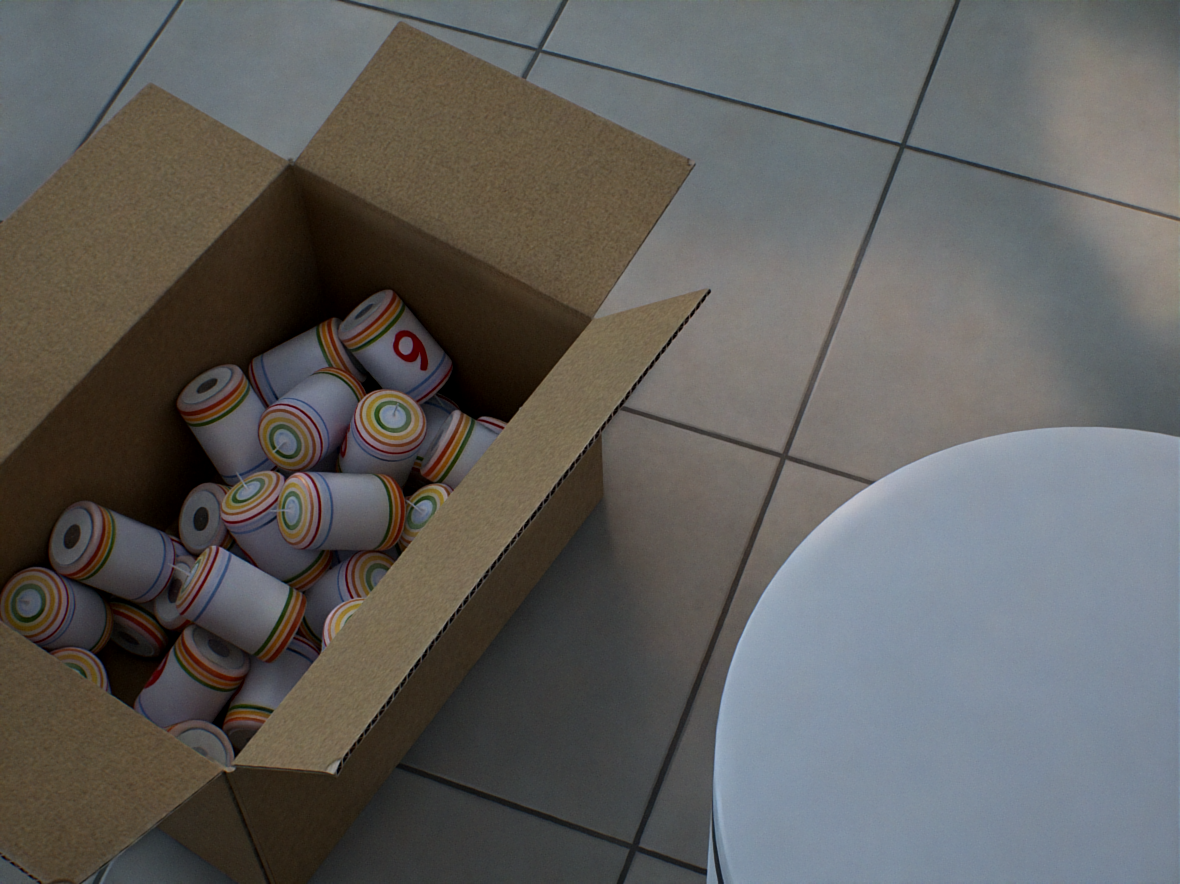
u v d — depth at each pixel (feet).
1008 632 2.455
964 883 2.278
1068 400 5.058
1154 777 2.339
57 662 3.904
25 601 4.326
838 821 2.329
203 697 4.401
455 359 4.850
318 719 3.648
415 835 4.445
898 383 5.098
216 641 4.461
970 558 2.520
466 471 4.537
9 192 5.526
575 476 4.677
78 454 4.406
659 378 5.123
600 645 4.700
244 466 4.633
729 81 5.695
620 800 4.482
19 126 5.664
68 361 4.306
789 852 2.318
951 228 5.377
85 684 3.873
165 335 4.491
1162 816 2.312
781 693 2.432
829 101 5.644
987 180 5.469
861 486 4.929
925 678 2.424
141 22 5.884
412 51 4.692
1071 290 5.252
